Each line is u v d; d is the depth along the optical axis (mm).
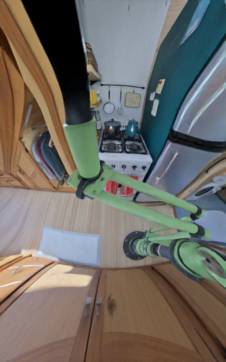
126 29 517
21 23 295
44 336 319
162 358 283
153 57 576
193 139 448
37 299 415
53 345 297
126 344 289
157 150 691
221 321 400
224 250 797
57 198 1467
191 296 451
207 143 451
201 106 307
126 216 1333
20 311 392
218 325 385
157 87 524
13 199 1353
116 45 544
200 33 304
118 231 1199
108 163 788
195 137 433
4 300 455
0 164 919
